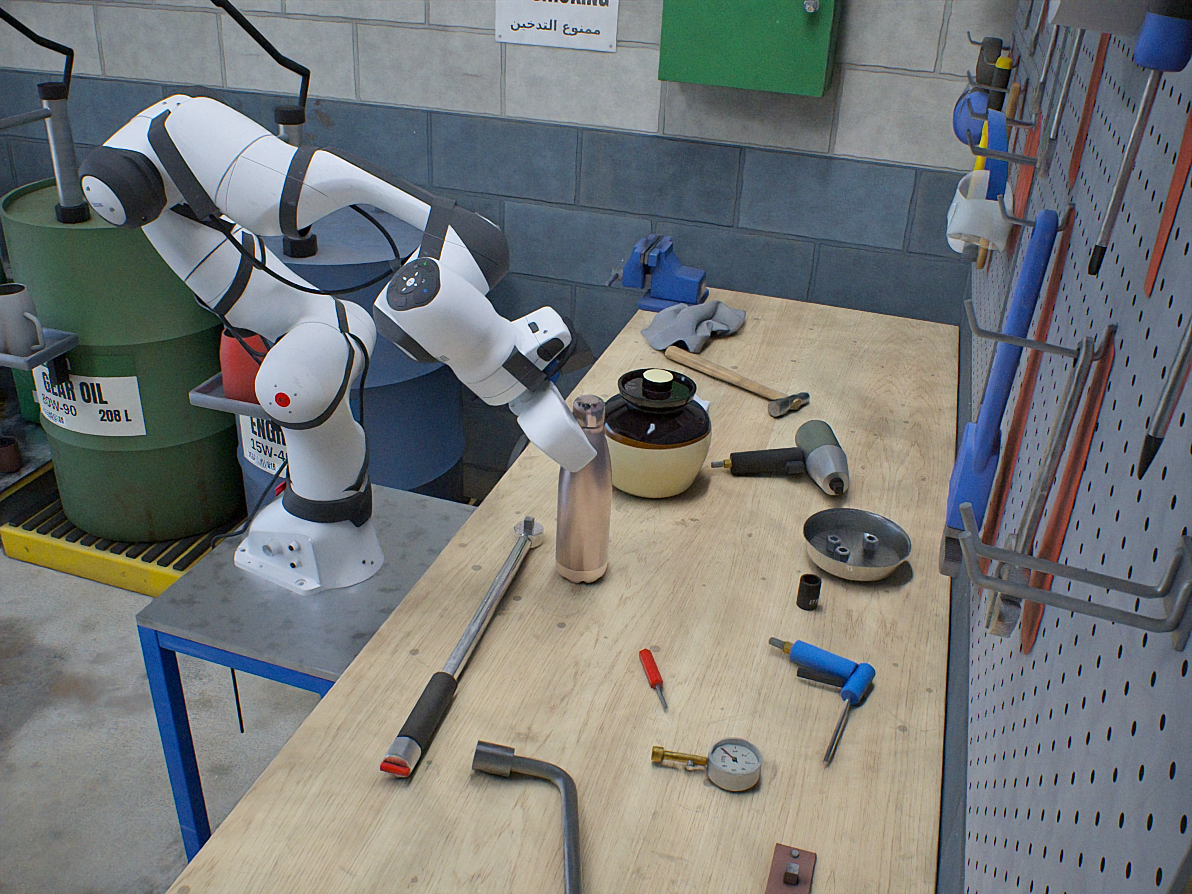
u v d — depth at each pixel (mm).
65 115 2383
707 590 1411
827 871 1012
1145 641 419
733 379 1971
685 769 1124
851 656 1302
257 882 969
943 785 1129
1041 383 832
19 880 1983
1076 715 509
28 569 2866
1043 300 907
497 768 1084
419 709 1139
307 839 1016
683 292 2308
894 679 1267
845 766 1137
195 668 2552
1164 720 375
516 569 1410
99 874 2009
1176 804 345
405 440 2507
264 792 1066
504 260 1232
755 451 1681
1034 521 644
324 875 980
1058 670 569
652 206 2576
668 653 1293
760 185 2473
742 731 1178
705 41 2221
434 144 2678
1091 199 750
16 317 2339
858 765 1139
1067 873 463
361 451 1502
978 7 2166
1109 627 480
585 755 1135
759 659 1290
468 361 1166
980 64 1873
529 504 1582
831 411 1911
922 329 2293
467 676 1238
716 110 2427
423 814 1052
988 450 915
